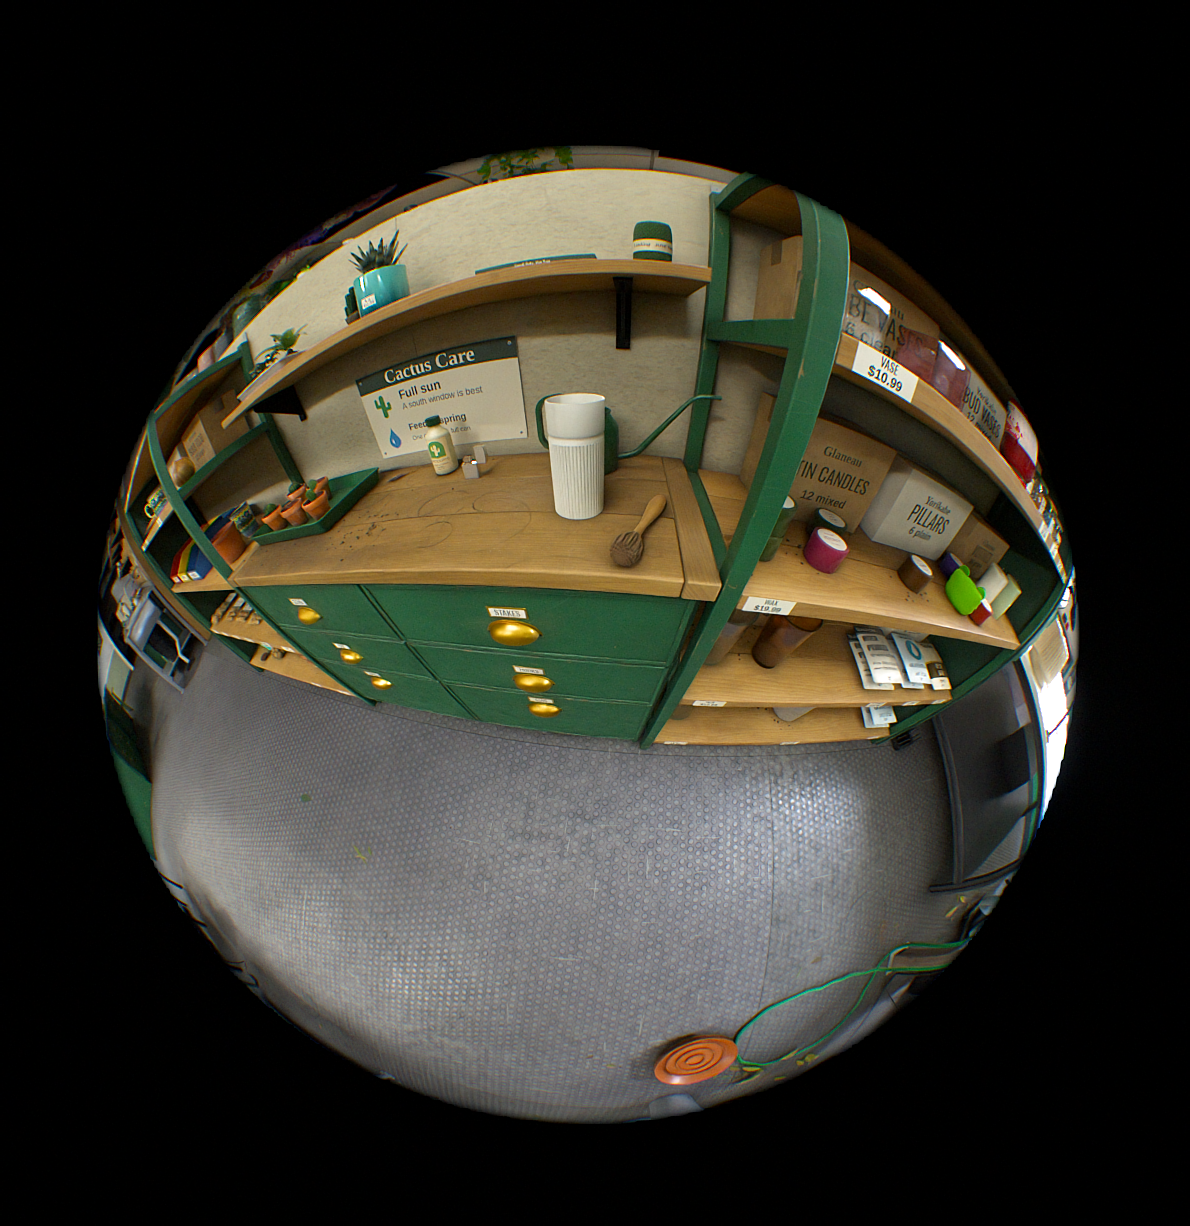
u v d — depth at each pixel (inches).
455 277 11.35
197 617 30.42
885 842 27.90
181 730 36.01
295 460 23.69
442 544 16.75
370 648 26.23
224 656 53.00
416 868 31.21
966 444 4.45
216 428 12.21
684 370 17.46
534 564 15.20
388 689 36.39
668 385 18.75
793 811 34.61
